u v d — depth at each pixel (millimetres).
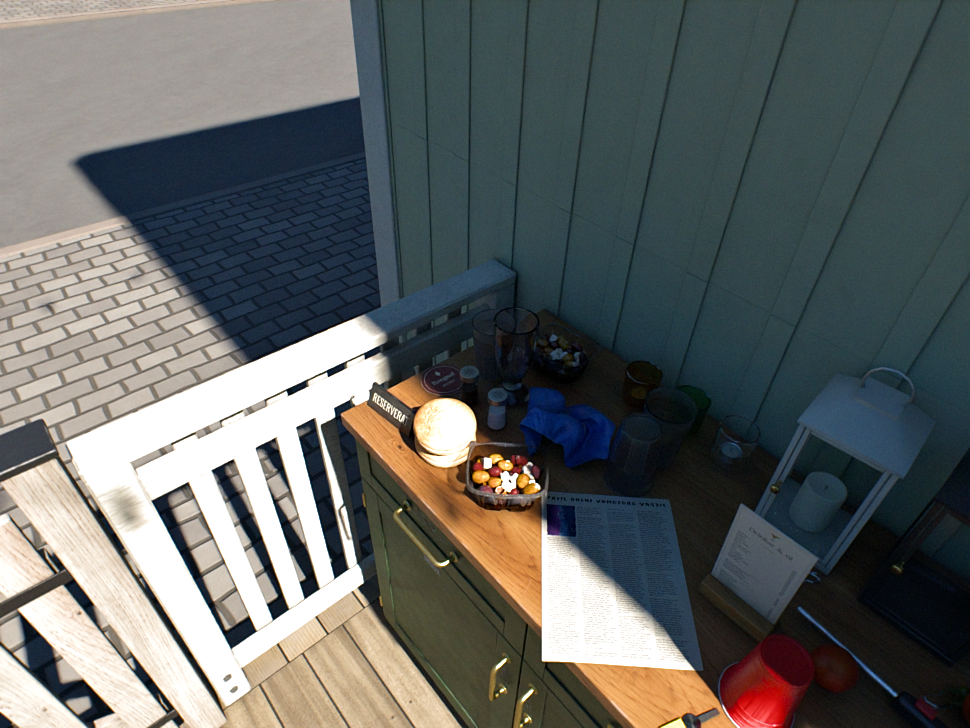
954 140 726
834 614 880
